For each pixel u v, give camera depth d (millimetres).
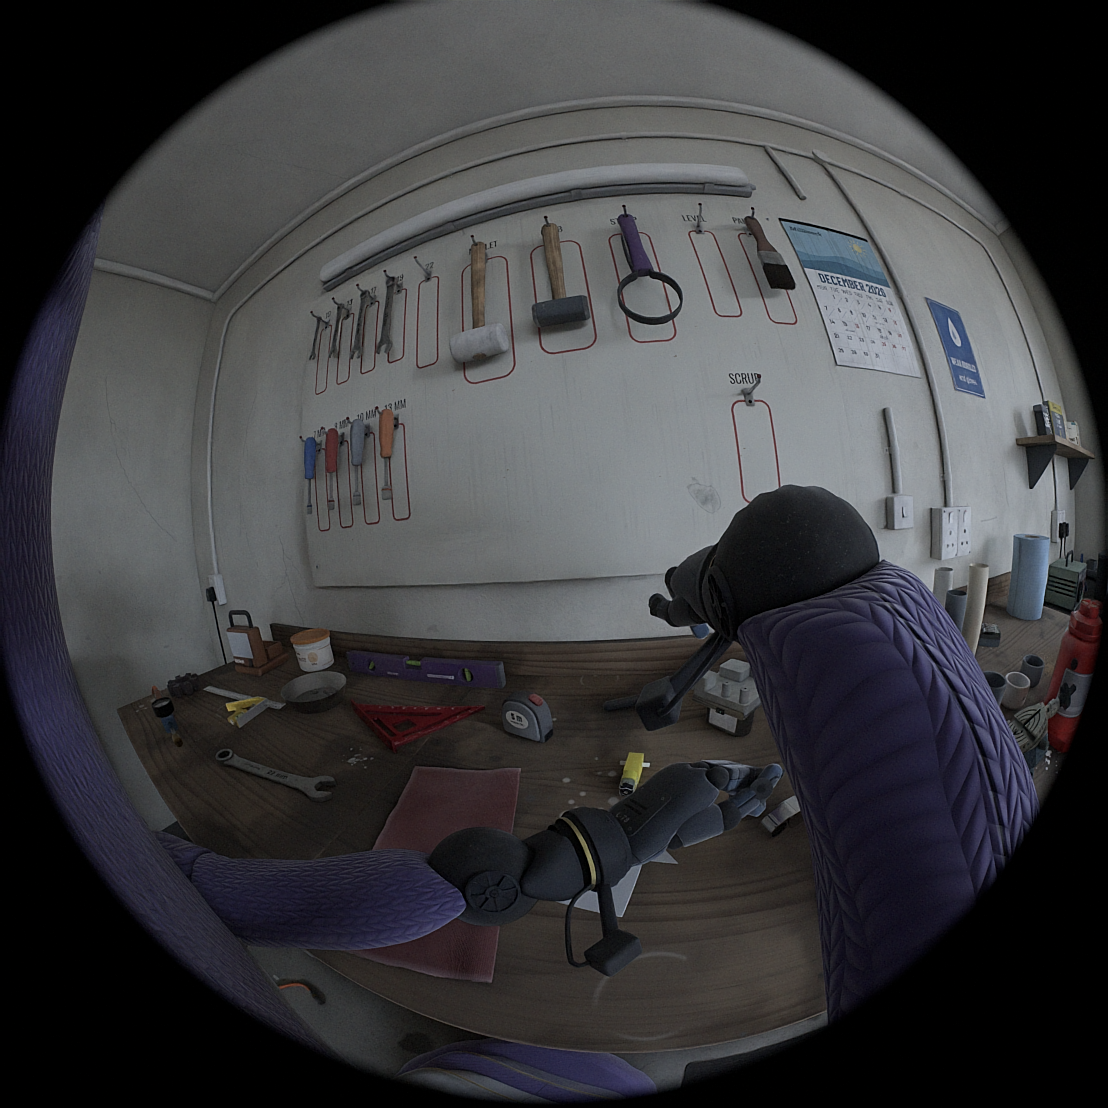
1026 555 237
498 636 719
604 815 177
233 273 840
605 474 605
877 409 485
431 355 654
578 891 134
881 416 484
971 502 416
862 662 54
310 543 779
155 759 230
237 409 881
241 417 876
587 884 140
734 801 170
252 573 915
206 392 951
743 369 526
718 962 95
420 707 554
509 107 493
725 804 170
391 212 677
